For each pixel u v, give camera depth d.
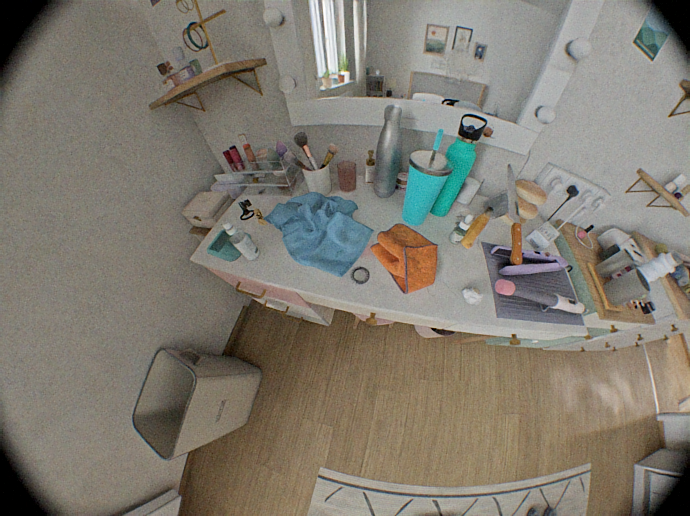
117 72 0.178
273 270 0.394
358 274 0.379
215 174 0.686
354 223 0.454
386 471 0.576
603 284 0.290
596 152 0.251
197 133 0.530
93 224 0.260
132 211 0.374
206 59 0.307
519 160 0.396
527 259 0.370
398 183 0.515
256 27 0.249
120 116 0.246
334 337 0.990
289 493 0.509
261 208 0.528
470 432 0.636
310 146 0.560
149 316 0.466
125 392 0.328
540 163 0.371
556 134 0.286
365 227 0.440
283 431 0.699
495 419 0.647
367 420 0.732
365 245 0.420
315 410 0.767
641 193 0.222
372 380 0.848
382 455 0.626
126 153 0.306
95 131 0.198
